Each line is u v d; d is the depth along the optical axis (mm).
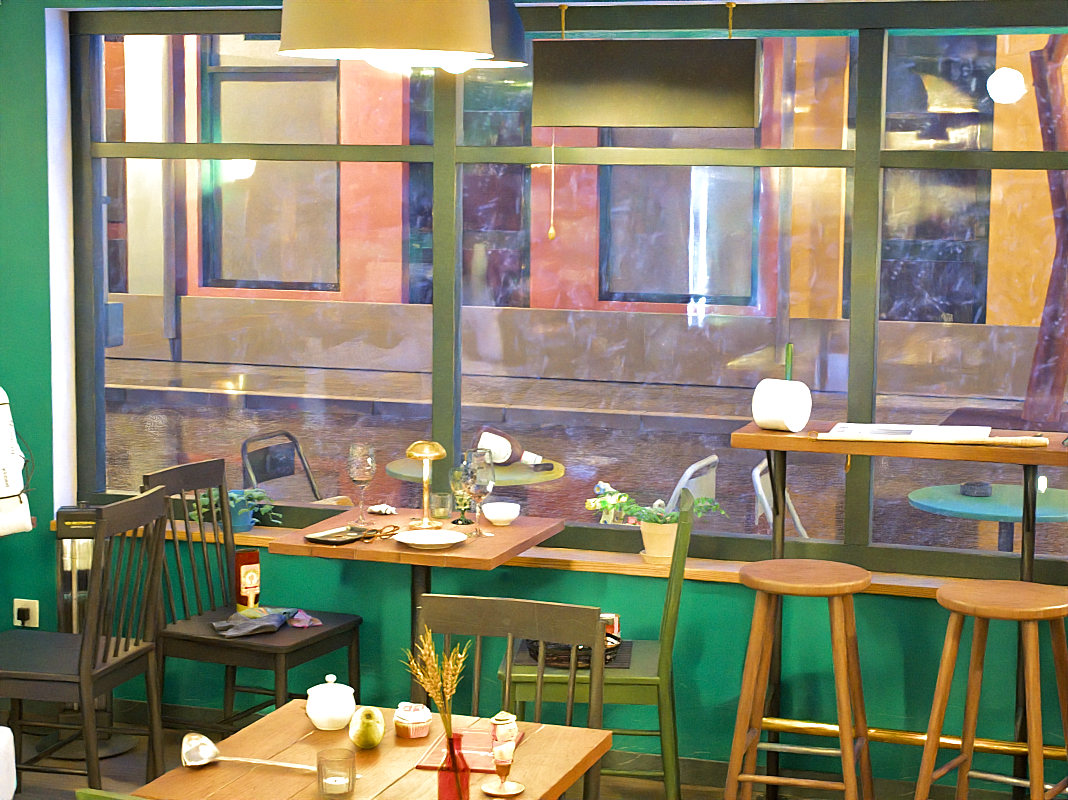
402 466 6935
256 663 5575
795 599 5711
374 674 6141
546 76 5823
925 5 5557
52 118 6314
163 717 5730
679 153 5818
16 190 6346
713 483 6841
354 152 6128
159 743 5580
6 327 6410
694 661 5822
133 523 5287
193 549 5868
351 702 3681
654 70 5723
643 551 5896
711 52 5667
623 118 5766
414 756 3522
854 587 5039
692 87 5695
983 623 5053
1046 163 5507
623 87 5756
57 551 6023
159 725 5578
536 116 5845
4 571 6507
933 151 5596
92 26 6351
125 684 6413
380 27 3189
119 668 5383
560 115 5822
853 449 5288
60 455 6448
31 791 5735
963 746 5155
